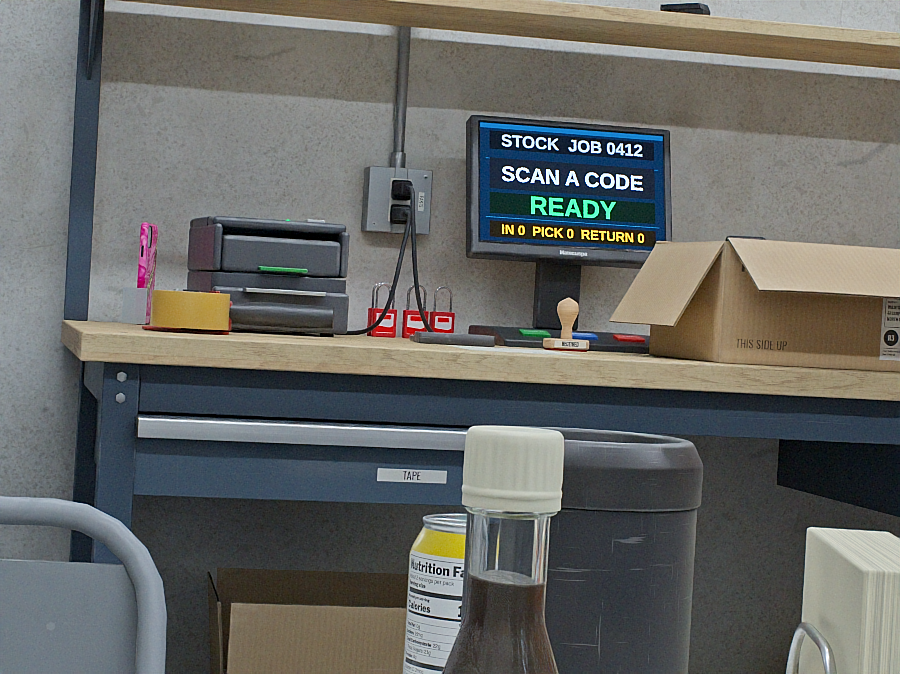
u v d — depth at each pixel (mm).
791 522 3433
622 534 660
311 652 2706
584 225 3140
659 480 664
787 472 3291
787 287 2595
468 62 3286
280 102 3221
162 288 3188
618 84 3344
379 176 3210
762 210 3406
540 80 3314
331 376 2532
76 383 3163
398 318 3273
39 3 3134
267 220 2916
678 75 3366
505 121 3148
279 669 2703
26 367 3145
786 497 3430
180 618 3209
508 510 536
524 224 3117
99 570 1565
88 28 3087
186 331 2659
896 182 3458
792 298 2716
